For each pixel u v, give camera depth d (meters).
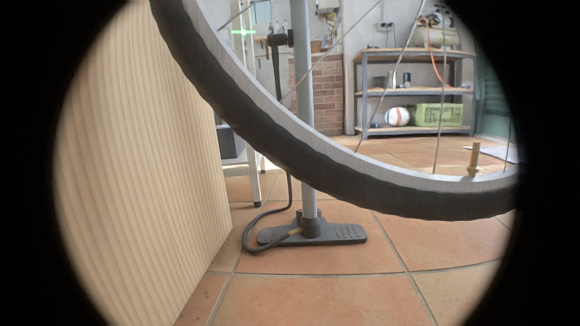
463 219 0.189
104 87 0.186
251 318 0.283
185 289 0.312
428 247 0.392
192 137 0.362
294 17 0.331
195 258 0.351
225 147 0.647
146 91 0.249
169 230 0.288
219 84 0.170
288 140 0.179
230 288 0.341
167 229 0.284
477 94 1.718
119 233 0.202
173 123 0.308
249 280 0.357
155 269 0.252
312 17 3.048
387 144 1.498
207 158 0.415
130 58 0.218
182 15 0.157
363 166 0.190
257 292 0.330
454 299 0.266
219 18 3.178
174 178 0.307
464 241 0.390
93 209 0.174
